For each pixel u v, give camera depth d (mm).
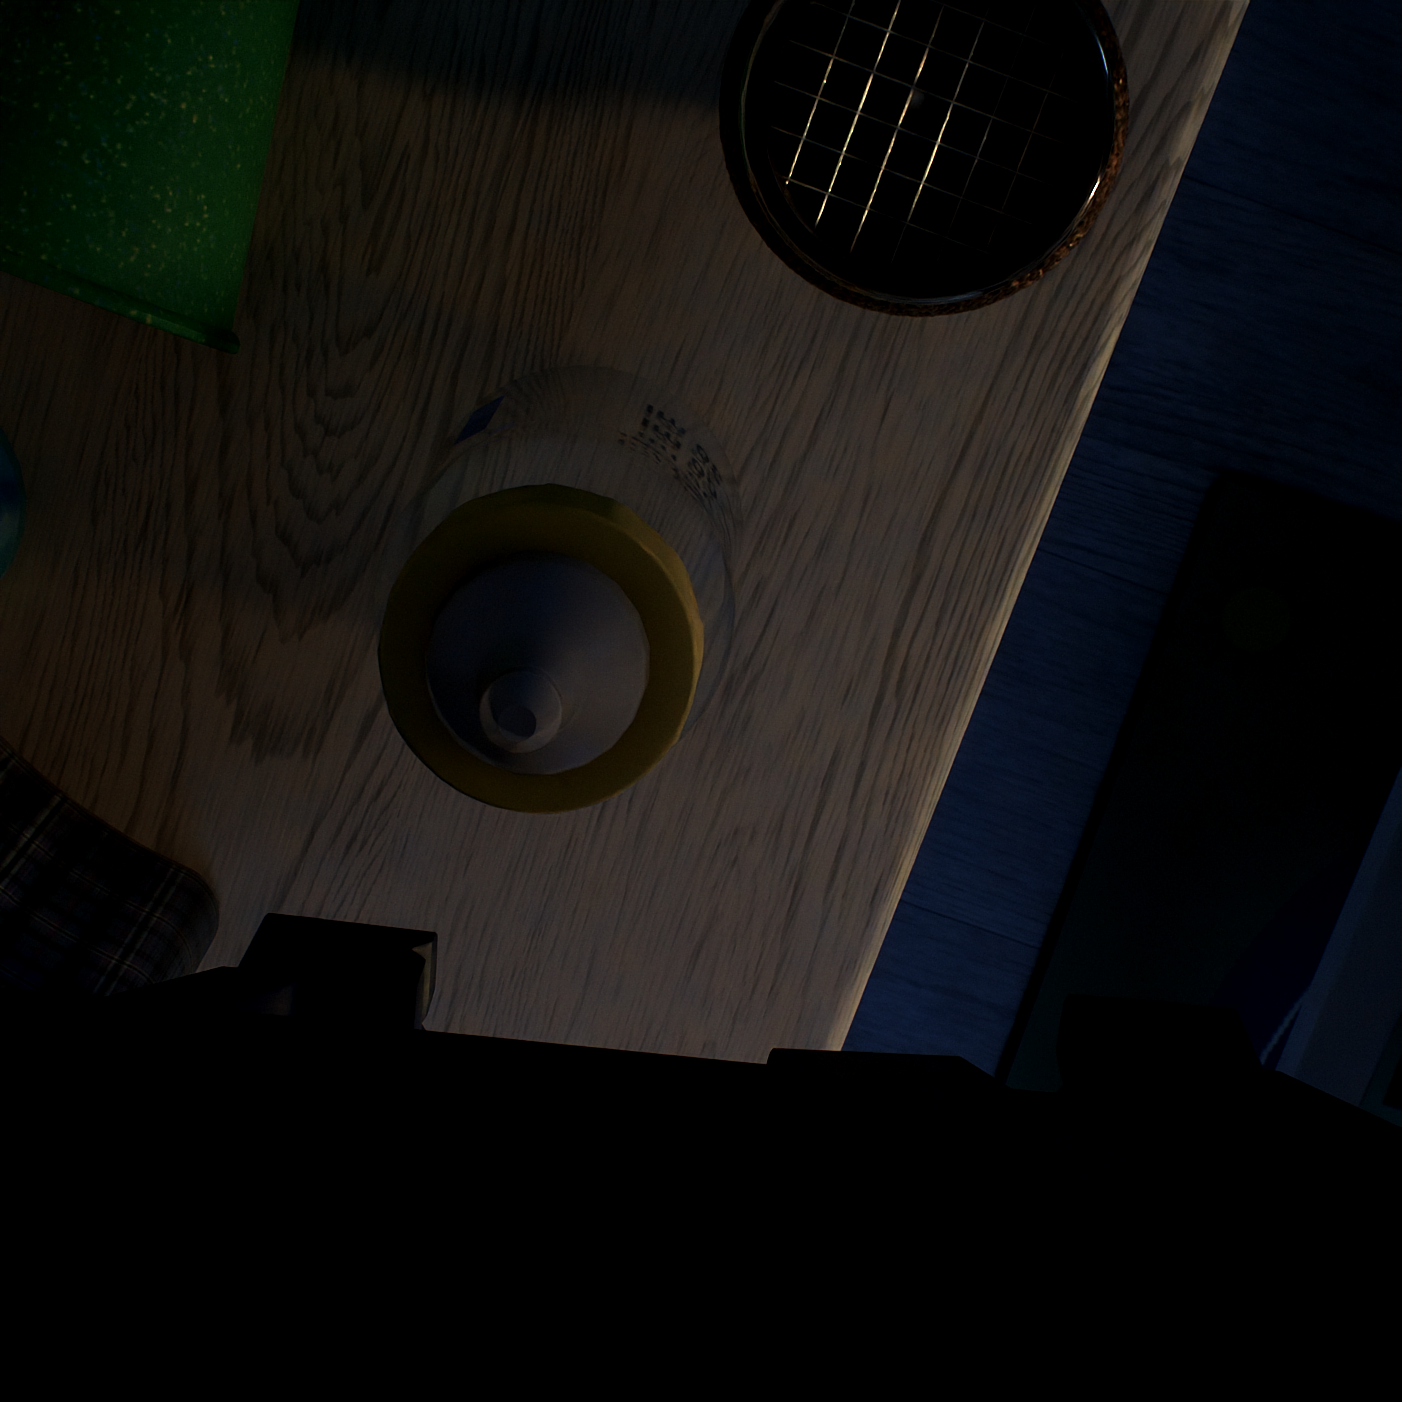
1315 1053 1370
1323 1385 180
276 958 252
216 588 649
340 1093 202
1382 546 1524
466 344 635
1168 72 617
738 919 663
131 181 559
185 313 572
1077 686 1552
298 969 250
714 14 617
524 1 618
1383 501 1525
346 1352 154
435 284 632
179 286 570
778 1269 152
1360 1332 182
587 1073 209
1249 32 1473
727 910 662
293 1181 188
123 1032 208
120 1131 193
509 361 636
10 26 557
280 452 642
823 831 658
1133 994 1584
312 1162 191
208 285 577
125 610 651
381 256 631
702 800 657
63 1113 195
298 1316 177
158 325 565
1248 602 1533
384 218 629
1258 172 1489
